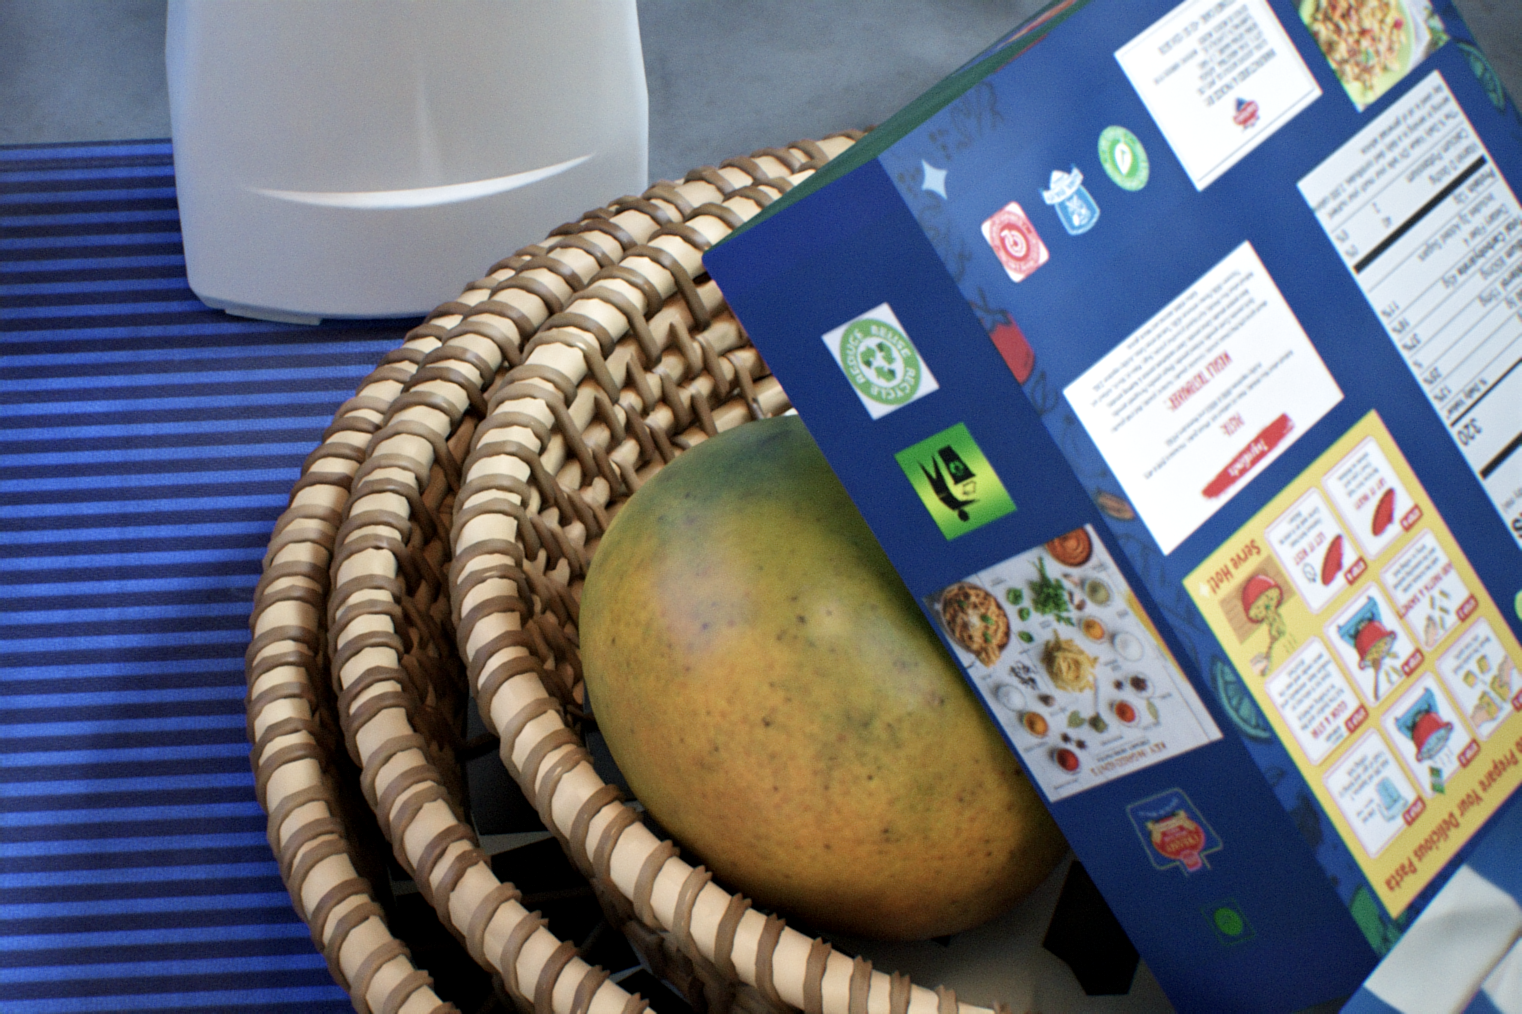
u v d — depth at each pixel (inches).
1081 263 23.08
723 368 28.82
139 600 29.49
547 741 25.01
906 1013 23.60
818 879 24.13
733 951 24.01
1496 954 20.08
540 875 26.66
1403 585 23.90
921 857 24.03
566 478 27.63
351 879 25.28
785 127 33.34
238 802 28.13
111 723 28.65
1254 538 23.26
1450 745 23.73
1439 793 23.54
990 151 22.91
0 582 29.63
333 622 26.55
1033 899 26.02
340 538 26.95
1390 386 24.38
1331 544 23.63
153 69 33.95
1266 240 24.10
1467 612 24.18
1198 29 24.31
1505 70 33.76
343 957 25.01
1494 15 34.28
